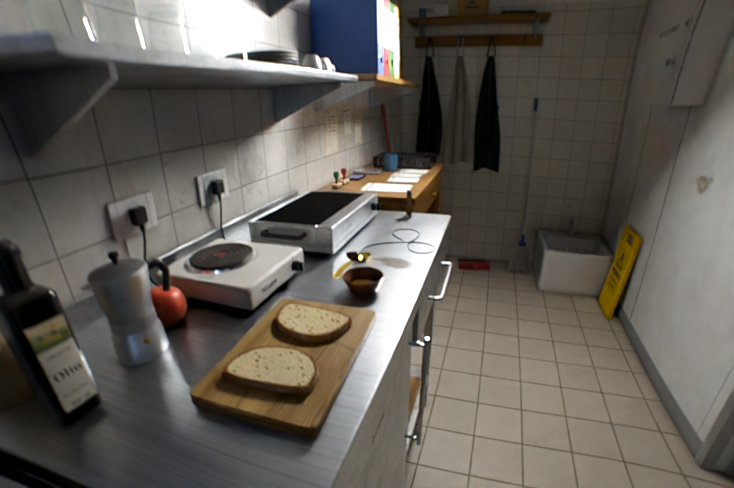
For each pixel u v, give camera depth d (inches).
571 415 61.27
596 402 63.61
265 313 28.82
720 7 54.07
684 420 55.05
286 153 54.36
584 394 65.75
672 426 57.37
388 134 98.18
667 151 70.30
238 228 44.89
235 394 19.43
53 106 19.76
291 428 17.67
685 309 58.83
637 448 53.88
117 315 21.17
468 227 123.97
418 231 46.07
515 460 53.73
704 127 58.32
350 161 79.47
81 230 26.06
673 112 68.91
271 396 19.36
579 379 69.67
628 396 64.43
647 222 77.51
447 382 71.30
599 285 98.12
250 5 41.21
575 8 90.13
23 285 15.49
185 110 34.62
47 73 18.93
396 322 27.42
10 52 15.10
